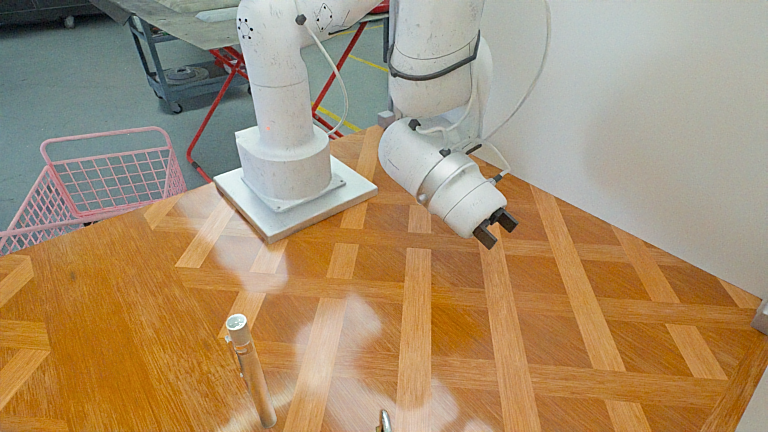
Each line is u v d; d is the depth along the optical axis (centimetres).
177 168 189.7
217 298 49.8
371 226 61.1
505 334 46.1
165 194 156.6
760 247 48.6
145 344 44.6
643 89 51.7
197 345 44.6
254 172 61.8
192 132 274.5
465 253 56.6
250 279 52.4
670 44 47.7
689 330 46.8
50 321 46.9
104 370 42.1
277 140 58.5
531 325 47.1
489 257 56.1
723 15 43.2
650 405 39.8
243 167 65.1
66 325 46.5
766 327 46.1
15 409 38.8
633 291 51.4
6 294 50.0
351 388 40.8
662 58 48.9
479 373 42.3
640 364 43.3
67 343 44.6
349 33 481.6
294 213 60.7
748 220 48.5
